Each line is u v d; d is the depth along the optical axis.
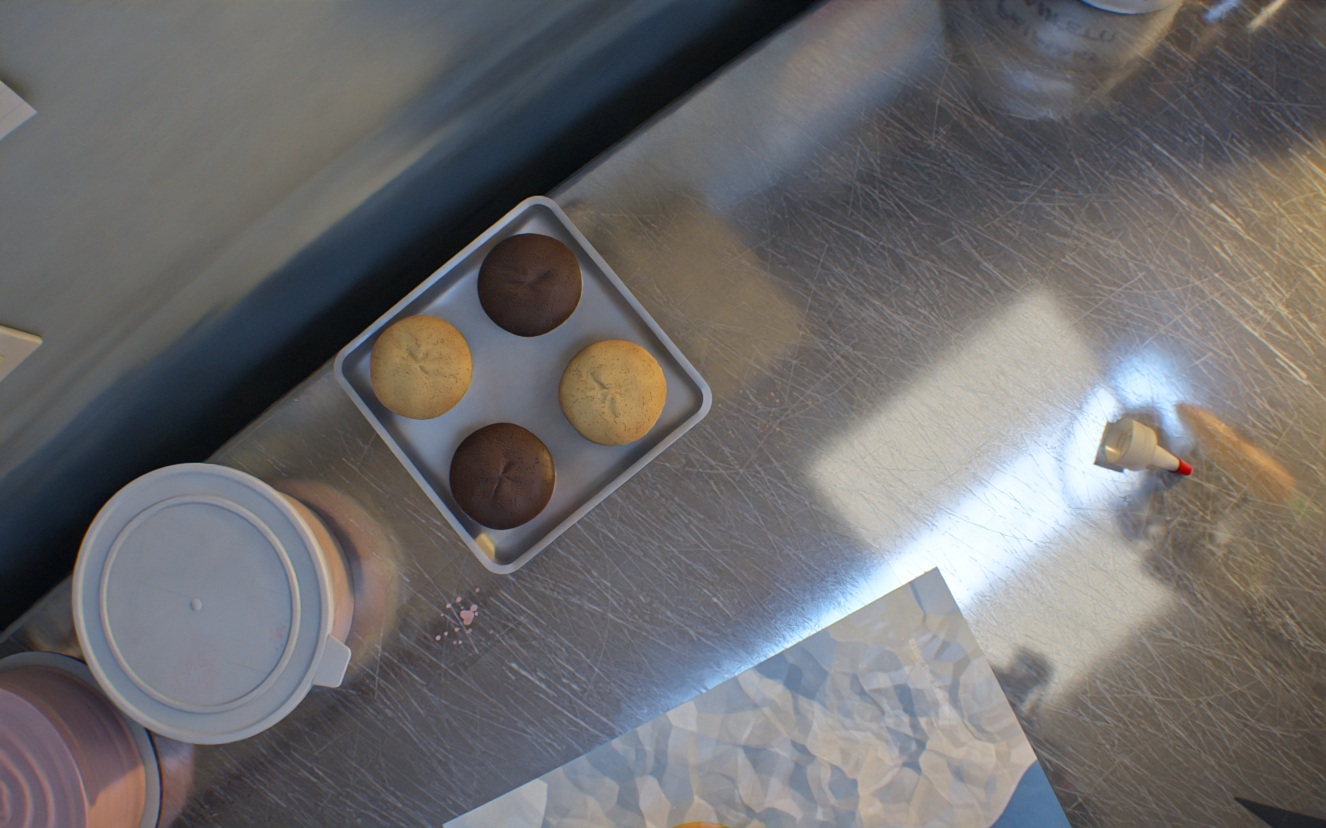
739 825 0.864
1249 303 0.888
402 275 1.186
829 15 0.901
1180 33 0.901
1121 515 0.878
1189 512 0.879
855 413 0.883
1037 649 0.872
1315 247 0.891
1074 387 0.884
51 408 0.858
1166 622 0.874
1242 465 0.881
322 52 0.699
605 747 0.867
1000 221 0.892
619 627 0.873
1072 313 0.887
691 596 0.875
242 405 1.189
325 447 0.881
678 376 0.881
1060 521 0.878
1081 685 0.871
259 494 0.768
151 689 0.760
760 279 0.889
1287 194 0.894
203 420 1.142
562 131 1.129
